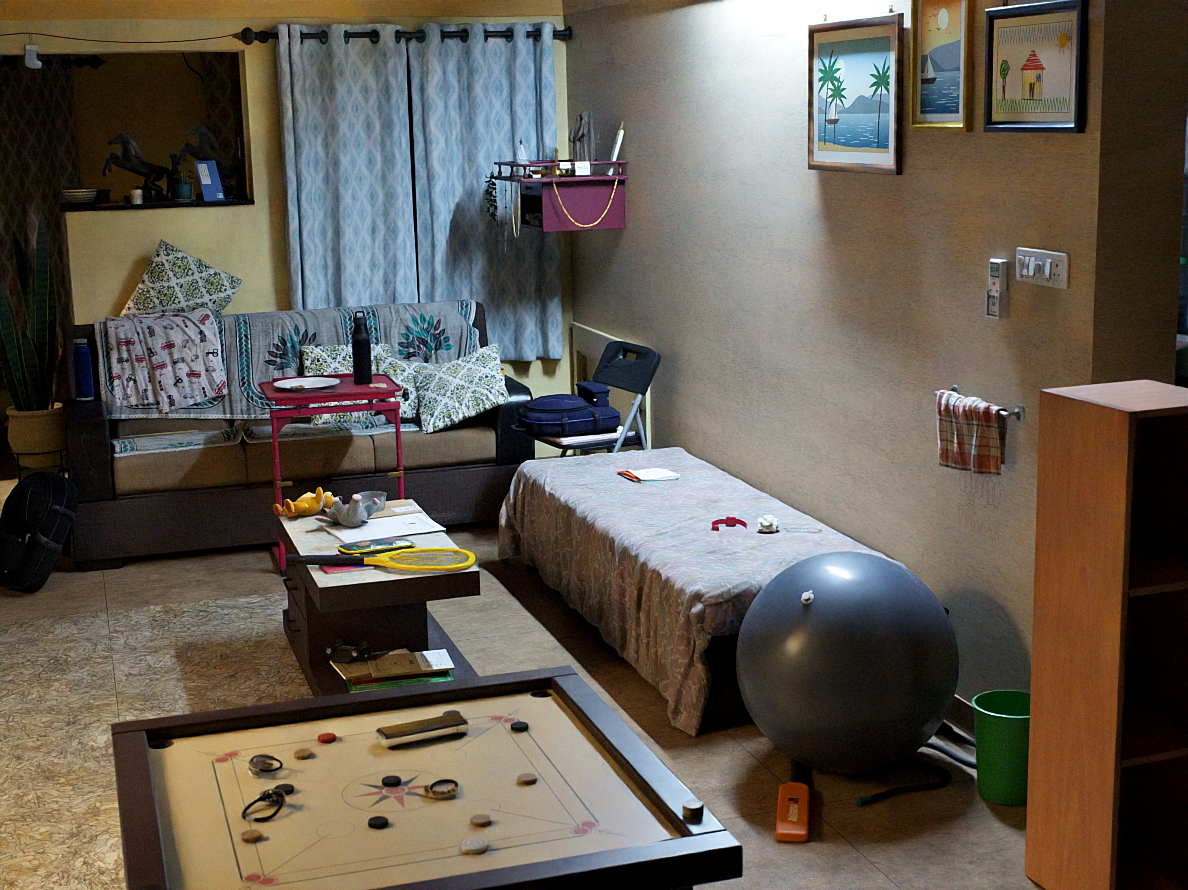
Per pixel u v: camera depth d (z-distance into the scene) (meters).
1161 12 3.708
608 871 2.322
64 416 6.404
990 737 4.021
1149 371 3.874
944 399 4.345
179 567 6.385
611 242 7.106
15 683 5.105
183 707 4.862
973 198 4.257
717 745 4.475
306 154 7.110
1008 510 4.222
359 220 7.282
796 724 4.062
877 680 3.981
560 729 2.905
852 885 3.654
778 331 5.504
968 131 4.225
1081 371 3.864
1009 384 4.167
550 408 6.333
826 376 5.181
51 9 6.796
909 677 4.003
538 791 2.642
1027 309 4.060
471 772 2.725
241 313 7.274
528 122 7.376
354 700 3.010
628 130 6.773
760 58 5.457
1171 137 3.776
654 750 4.451
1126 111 3.727
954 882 3.656
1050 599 3.497
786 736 4.110
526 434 6.785
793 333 5.391
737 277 5.802
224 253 7.204
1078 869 3.491
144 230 7.083
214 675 5.136
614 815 2.546
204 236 7.164
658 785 2.600
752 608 4.232
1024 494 4.143
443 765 2.757
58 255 8.838
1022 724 3.981
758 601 4.219
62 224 8.756
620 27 6.761
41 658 5.338
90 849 3.926
